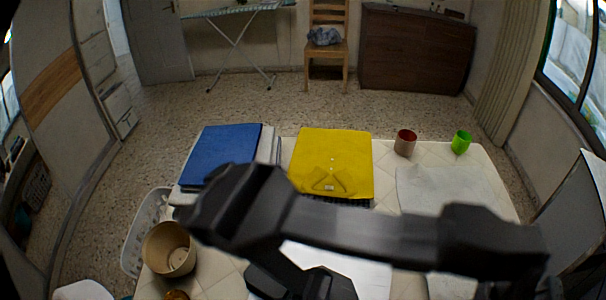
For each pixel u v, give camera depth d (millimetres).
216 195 232
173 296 455
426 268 160
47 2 455
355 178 676
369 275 554
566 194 540
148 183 1505
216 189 243
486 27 1813
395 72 2245
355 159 731
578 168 481
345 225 192
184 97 2419
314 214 204
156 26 2206
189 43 2513
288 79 2615
